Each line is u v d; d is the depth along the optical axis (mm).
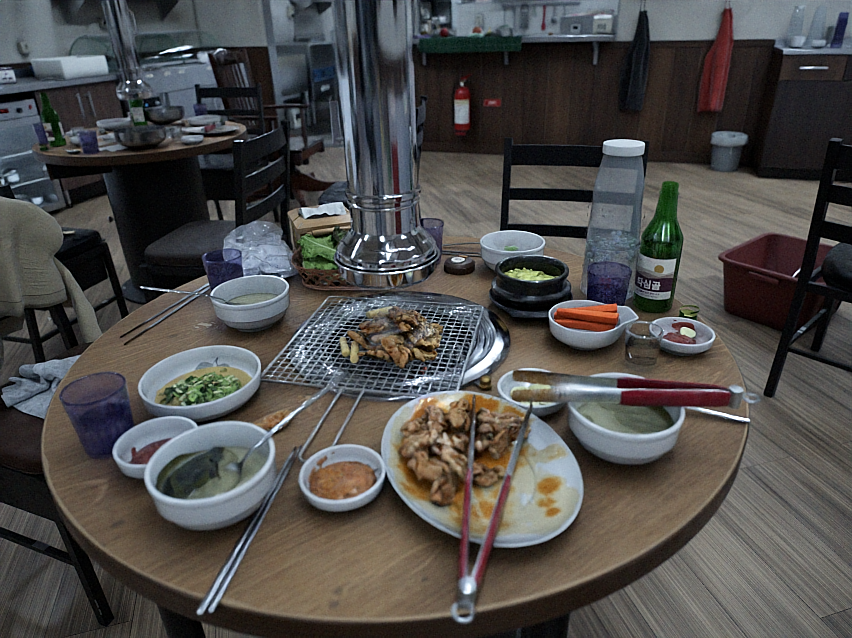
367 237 816
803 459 1756
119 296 2498
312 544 589
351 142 770
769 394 2032
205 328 1009
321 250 1152
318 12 8153
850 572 1404
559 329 891
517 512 609
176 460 648
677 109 4954
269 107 4297
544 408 740
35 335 2136
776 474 1703
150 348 952
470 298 1086
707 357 881
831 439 1833
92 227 3951
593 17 5080
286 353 904
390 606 525
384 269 807
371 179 778
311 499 613
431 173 5028
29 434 1204
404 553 576
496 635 1058
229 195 3456
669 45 4774
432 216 3961
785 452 1786
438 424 712
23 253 1458
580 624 1305
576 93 5163
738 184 4456
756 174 4683
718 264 3093
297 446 724
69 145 2576
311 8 7993
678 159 5108
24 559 1506
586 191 1813
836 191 1708
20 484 1243
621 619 1313
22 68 4487
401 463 671
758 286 2435
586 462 684
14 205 1416
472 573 553
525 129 5437
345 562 568
